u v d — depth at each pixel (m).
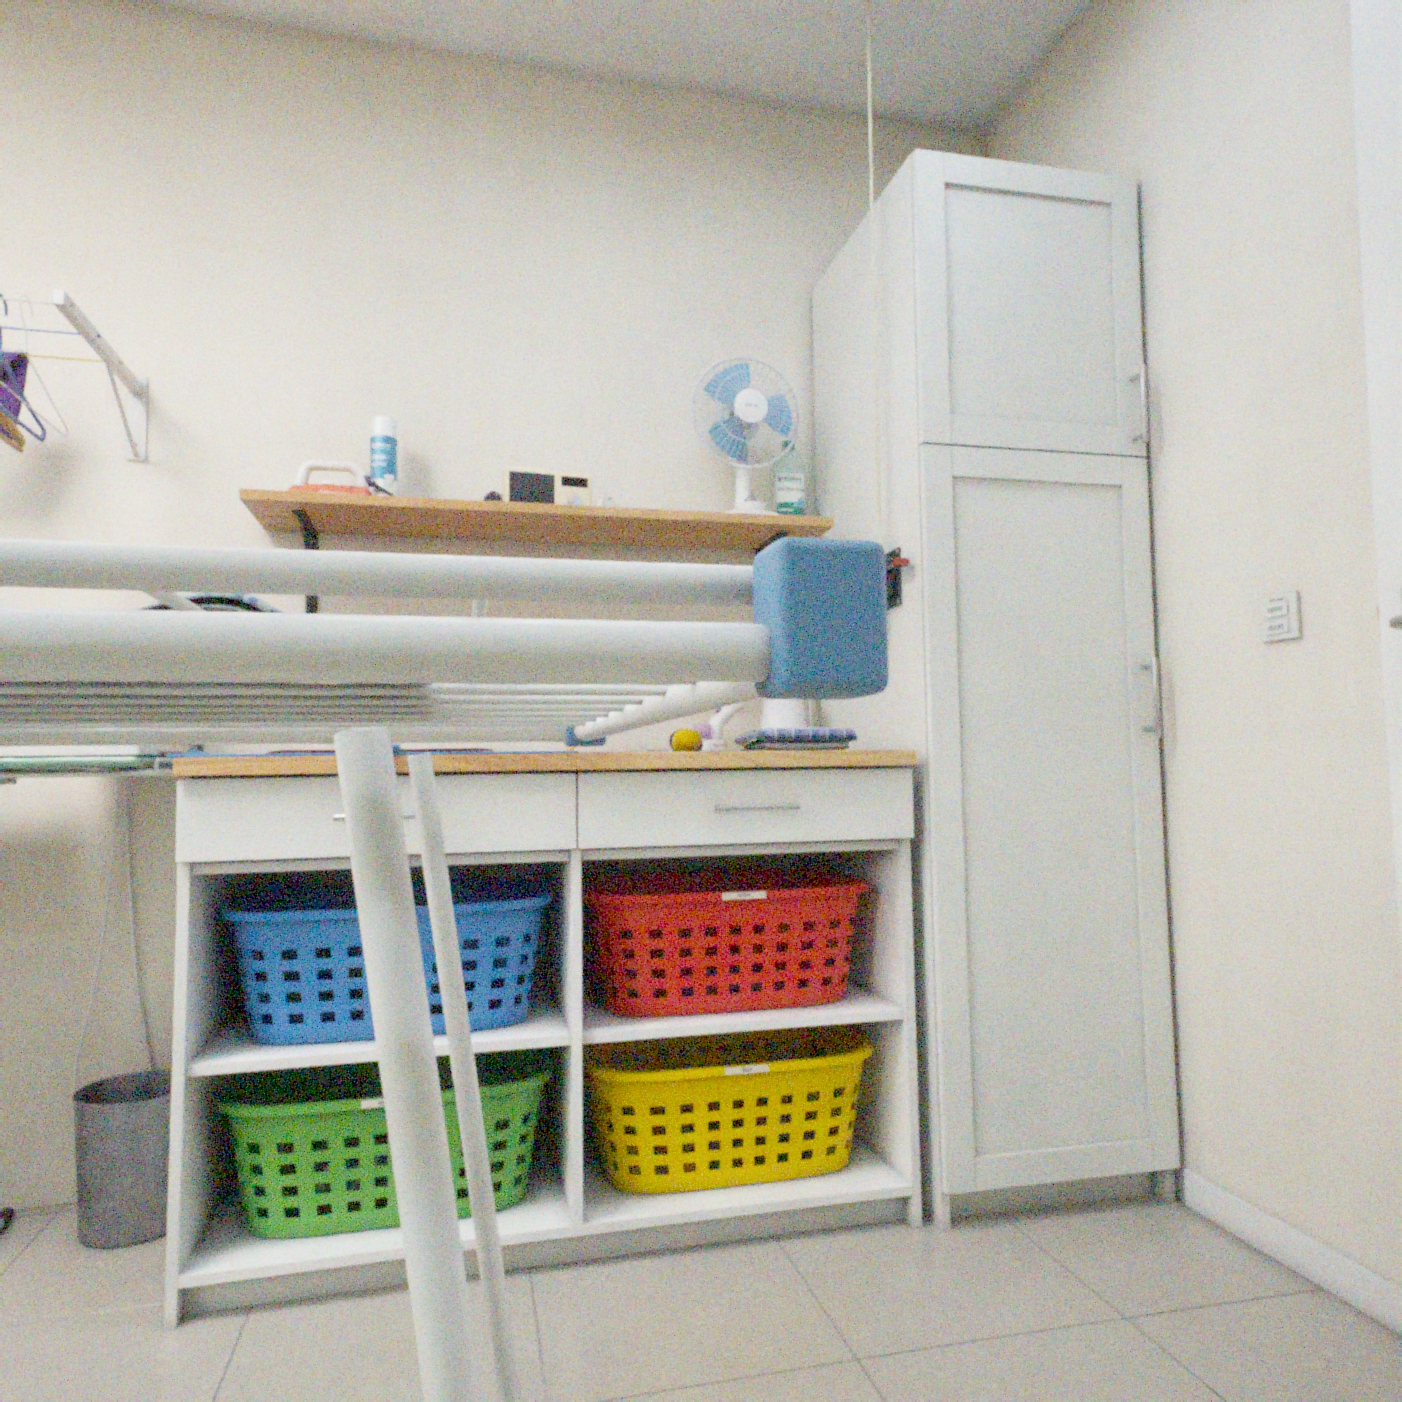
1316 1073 1.698
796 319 2.596
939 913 1.909
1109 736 2.030
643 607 2.450
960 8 2.319
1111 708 2.035
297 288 2.312
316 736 0.746
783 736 1.965
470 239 2.412
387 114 2.387
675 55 2.451
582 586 0.276
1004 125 2.672
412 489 2.340
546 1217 1.788
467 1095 0.697
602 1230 1.764
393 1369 1.480
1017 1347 1.512
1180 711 2.010
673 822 1.821
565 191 2.475
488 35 2.379
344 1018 1.757
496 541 2.377
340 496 2.042
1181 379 2.012
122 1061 2.123
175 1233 1.611
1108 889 2.005
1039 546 2.022
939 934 1.906
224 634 0.234
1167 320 2.053
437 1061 2.121
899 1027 1.955
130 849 2.153
